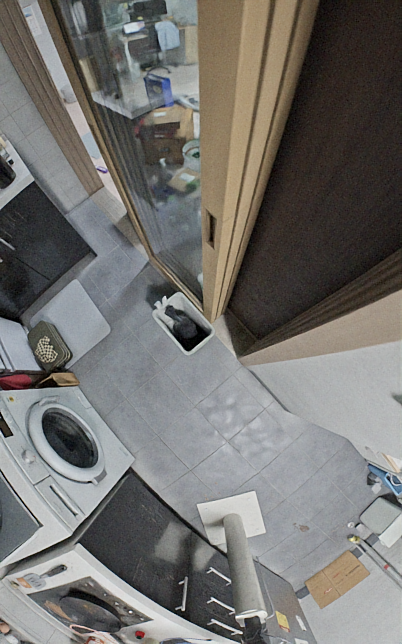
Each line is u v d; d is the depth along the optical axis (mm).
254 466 1314
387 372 302
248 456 1328
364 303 259
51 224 1093
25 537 399
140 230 1166
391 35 69
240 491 1280
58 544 590
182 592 595
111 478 955
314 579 1043
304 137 299
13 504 464
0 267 1021
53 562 450
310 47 152
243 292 1081
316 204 398
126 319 1507
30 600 378
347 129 230
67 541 580
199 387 1419
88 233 1645
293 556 1146
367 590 683
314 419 911
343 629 478
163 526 974
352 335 313
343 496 1240
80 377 1434
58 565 448
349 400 490
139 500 1031
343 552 1121
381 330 250
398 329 222
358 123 209
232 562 781
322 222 420
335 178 318
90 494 750
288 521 1219
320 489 1262
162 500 1271
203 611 532
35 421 769
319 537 1174
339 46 127
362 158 250
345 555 1086
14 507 458
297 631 509
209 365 1444
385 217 291
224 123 233
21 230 967
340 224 385
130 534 755
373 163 241
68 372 1440
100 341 1480
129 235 1627
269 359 812
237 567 731
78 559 461
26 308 1518
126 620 390
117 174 765
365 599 621
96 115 500
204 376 1431
